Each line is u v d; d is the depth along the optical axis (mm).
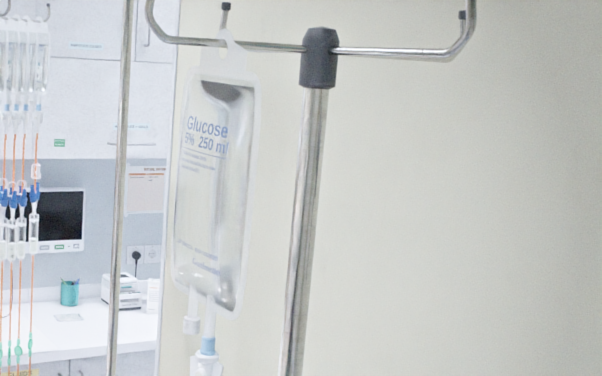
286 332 645
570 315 944
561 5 939
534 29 971
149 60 3263
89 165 3601
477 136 1052
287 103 1407
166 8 3250
